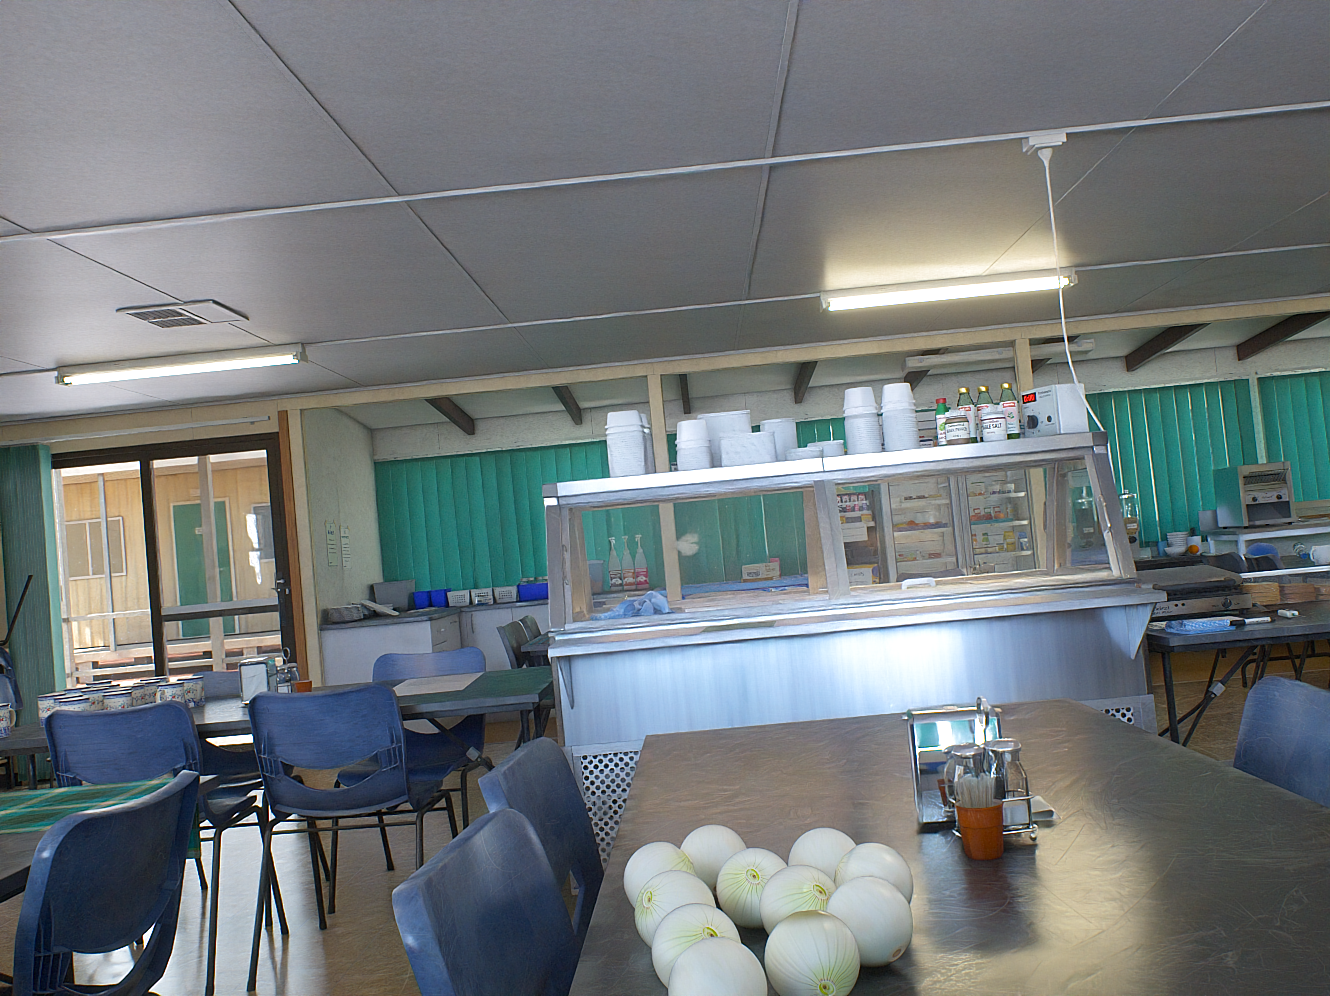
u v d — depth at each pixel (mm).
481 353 7066
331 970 3597
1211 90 3666
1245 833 1446
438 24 2734
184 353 6243
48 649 7749
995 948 1139
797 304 6459
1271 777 2018
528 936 1496
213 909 3559
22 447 7814
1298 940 1088
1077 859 1403
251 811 3875
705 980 960
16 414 7707
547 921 1544
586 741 3721
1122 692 3673
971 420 4049
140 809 1966
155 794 1995
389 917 4093
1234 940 1103
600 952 1233
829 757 2179
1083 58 3305
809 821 1710
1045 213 4982
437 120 3320
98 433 7820
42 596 7780
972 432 4047
